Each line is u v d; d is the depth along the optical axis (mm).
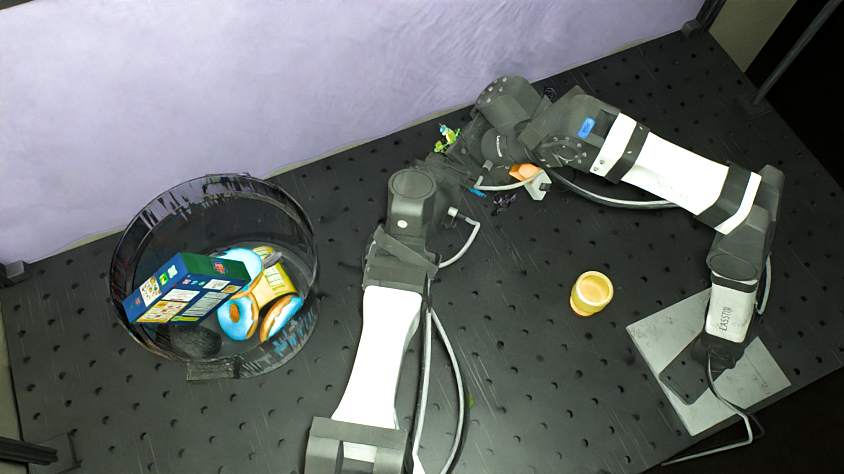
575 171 837
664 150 728
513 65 1269
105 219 1133
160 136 1015
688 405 1045
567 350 1094
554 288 1144
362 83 1112
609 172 753
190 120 1015
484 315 1118
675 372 1060
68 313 1099
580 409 1050
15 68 794
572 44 1299
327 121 1170
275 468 997
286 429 1023
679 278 1159
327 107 1134
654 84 1358
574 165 774
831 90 2302
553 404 1052
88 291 1118
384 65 1092
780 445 1744
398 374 646
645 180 745
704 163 724
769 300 1145
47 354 1066
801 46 1164
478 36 1140
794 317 1132
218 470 993
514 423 1037
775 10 1756
